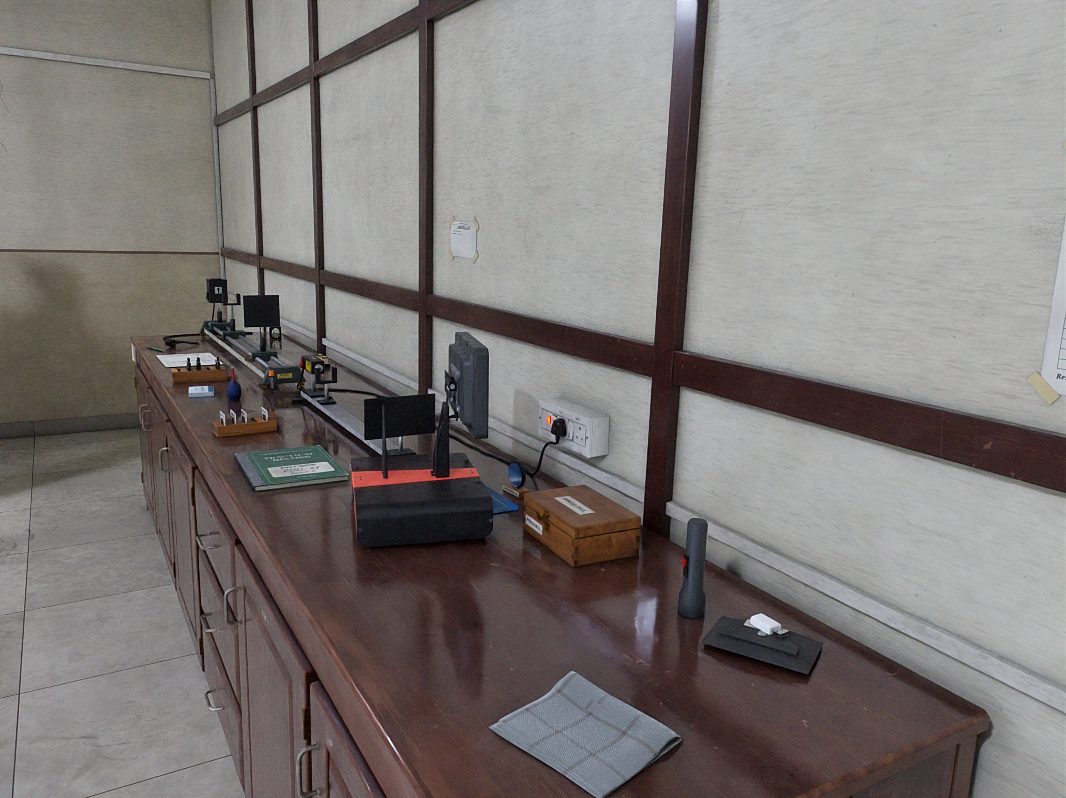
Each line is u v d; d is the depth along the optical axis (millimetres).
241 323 5257
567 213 1842
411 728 955
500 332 2122
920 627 1128
